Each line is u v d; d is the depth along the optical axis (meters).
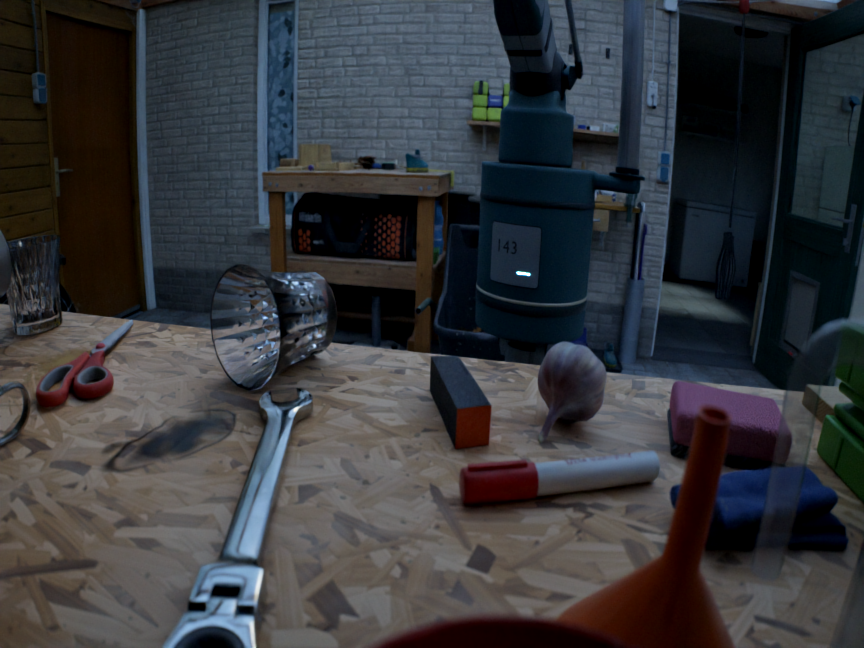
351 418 0.392
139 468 0.309
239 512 0.264
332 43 3.458
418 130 3.512
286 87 3.713
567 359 0.368
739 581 0.231
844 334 0.315
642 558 0.255
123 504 0.273
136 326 0.564
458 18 3.262
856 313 2.609
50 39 2.823
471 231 2.765
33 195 2.843
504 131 1.153
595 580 0.242
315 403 0.412
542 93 1.106
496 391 0.445
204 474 0.311
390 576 0.245
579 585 0.240
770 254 3.327
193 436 0.351
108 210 3.661
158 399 0.400
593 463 0.307
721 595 0.224
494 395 0.437
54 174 2.999
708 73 5.901
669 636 0.154
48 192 2.971
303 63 3.532
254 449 0.343
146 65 3.752
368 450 0.351
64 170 3.069
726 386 0.464
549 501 0.304
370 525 0.280
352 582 0.240
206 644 0.182
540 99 1.103
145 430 0.353
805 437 0.366
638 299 3.375
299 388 0.410
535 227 1.125
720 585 0.230
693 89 5.777
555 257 1.142
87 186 3.390
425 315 3.088
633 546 0.264
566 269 1.156
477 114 3.310
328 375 0.463
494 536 0.275
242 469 0.321
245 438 0.356
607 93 3.203
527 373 0.483
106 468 0.302
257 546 0.241
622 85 1.085
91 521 0.254
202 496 0.291
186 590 0.222
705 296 5.469
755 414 0.337
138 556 0.237
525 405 0.422
